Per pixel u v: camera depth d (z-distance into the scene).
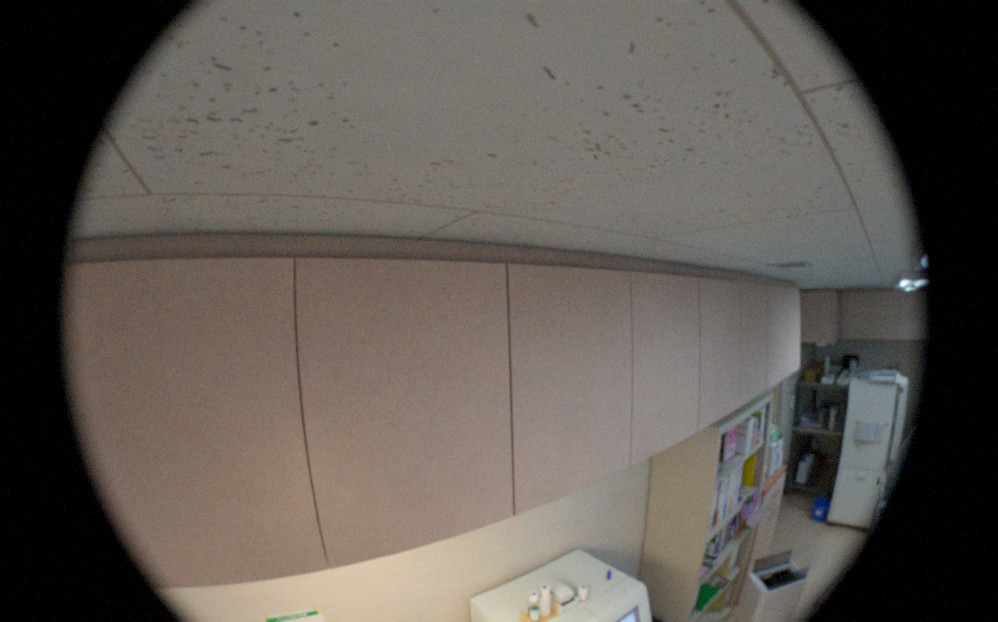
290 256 0.637
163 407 0.481
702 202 0.518
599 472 1.029
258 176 0.353
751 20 0.141
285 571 0.574
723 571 2.062
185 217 0.443
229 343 0.552
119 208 0.341
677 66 0.201
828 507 2.878
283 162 0.330
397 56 0.196
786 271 1.577
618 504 1.765
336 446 0.649
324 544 0.622
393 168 0.383
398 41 0.181
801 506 3.312
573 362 0.968
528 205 0.556
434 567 1.216
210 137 0.248
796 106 0.217
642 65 0.205
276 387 0.595
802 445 4.178
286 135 0.276
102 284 0.421
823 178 0.355
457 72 0.219
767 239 0.786
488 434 0.828
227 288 0.550
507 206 0.559
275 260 0.596
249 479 0.557
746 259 1.169
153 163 0.261
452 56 0.201
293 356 0.613
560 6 0.157
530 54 0.201
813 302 3.525
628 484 1.805
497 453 0.840
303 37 0.163
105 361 0.423
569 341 0.960
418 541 0.729
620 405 1.075
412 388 0.734
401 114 0.270
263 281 0.585
